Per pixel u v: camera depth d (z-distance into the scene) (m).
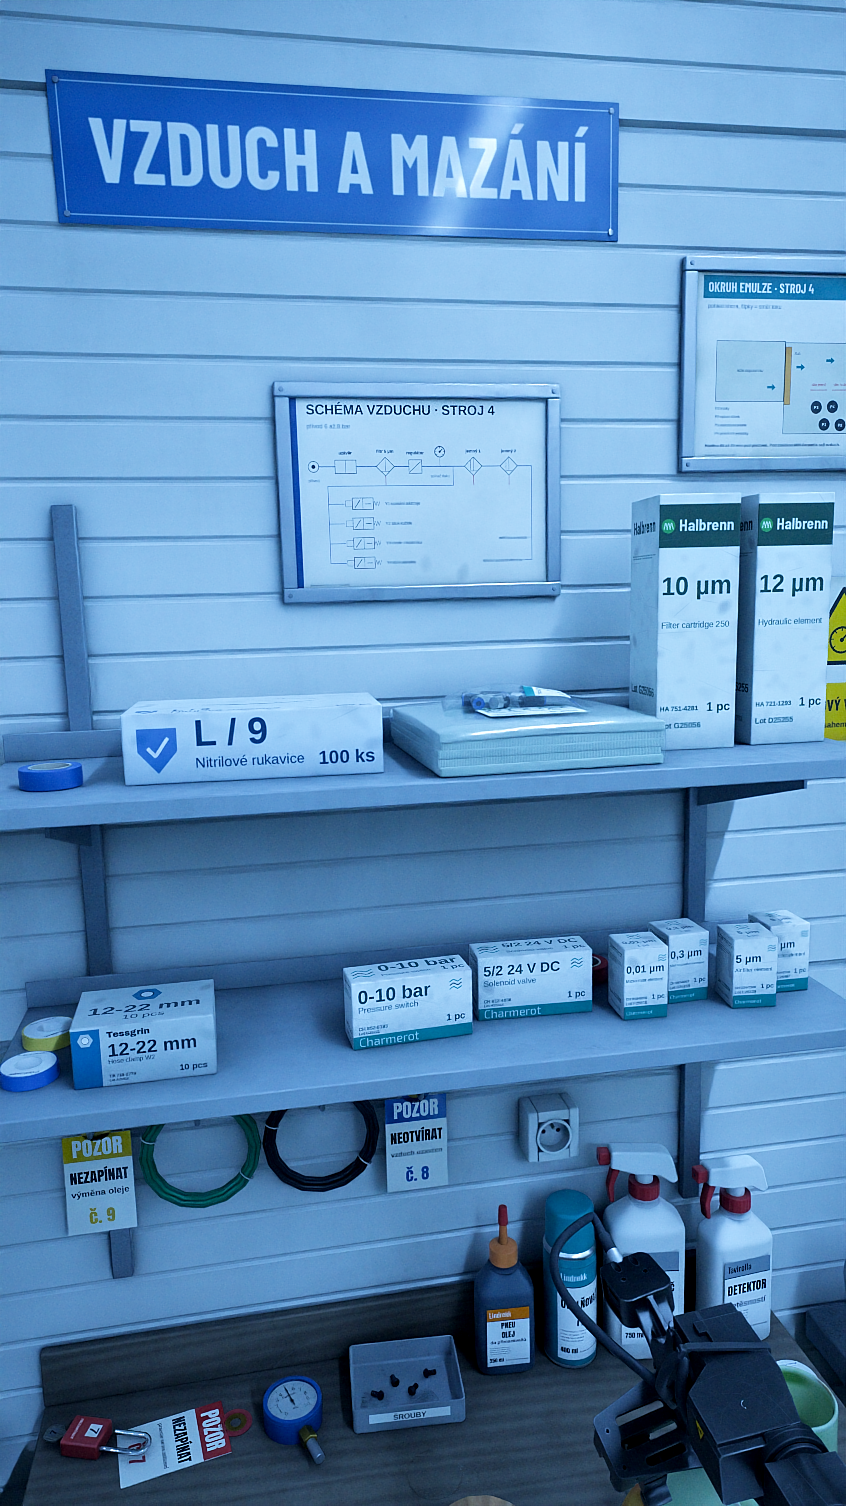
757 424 1.158
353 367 1.071
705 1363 0.644
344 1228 1.228
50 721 1.072
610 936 1.054
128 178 1.003
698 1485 0.780
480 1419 1.141
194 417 1.051
